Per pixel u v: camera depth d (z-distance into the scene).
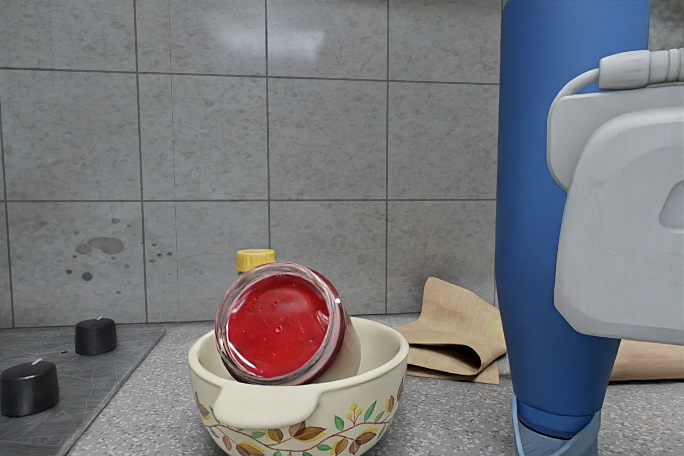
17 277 0.539
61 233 0.541
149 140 0.546
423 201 0.598
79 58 0.528
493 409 0.341
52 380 0.332
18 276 0.539
